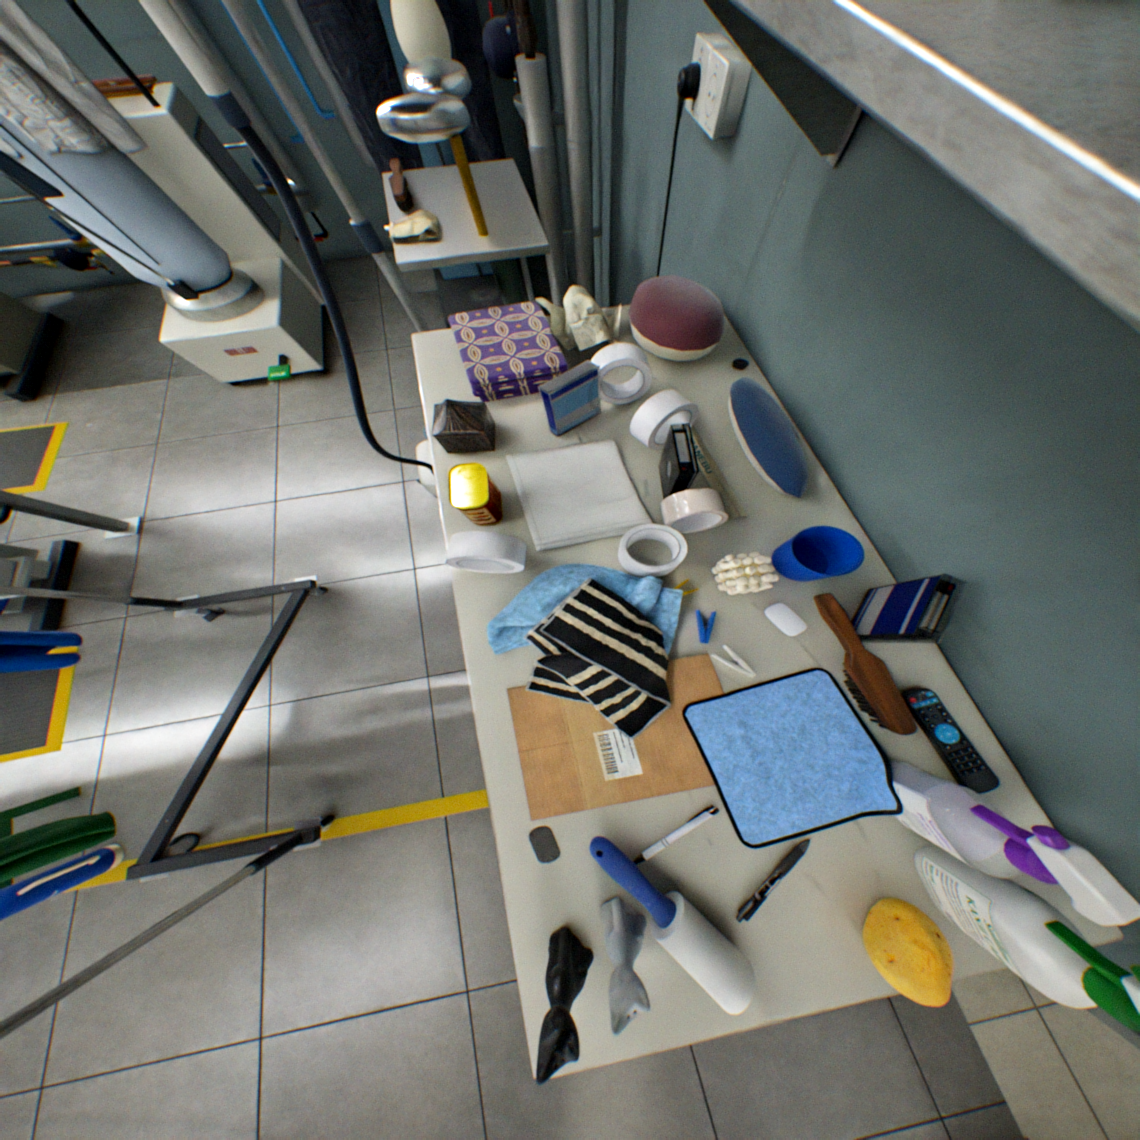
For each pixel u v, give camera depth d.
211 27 1.360
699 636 0.488
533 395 0.653
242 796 1.150
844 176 0.425
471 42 1.078
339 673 1.285
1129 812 0.346
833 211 0.451
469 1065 0.925
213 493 1.568
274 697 1.258
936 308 0.375
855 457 0.530
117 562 1.454
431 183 0.961
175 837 1.071
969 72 0.125
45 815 1.139
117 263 1.999
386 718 1.228
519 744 0.442
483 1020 0.955
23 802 1.152
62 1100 0.913
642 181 0.906
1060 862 0.257
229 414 1.730
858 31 0.151
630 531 0.497
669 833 0.411
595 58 0.954
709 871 0.397
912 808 0.366
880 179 0.390
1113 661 0.324
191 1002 0.976
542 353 0.614
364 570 1.427
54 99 0.987
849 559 0.480
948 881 0.357
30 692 1.263
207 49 1.295
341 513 1.523
